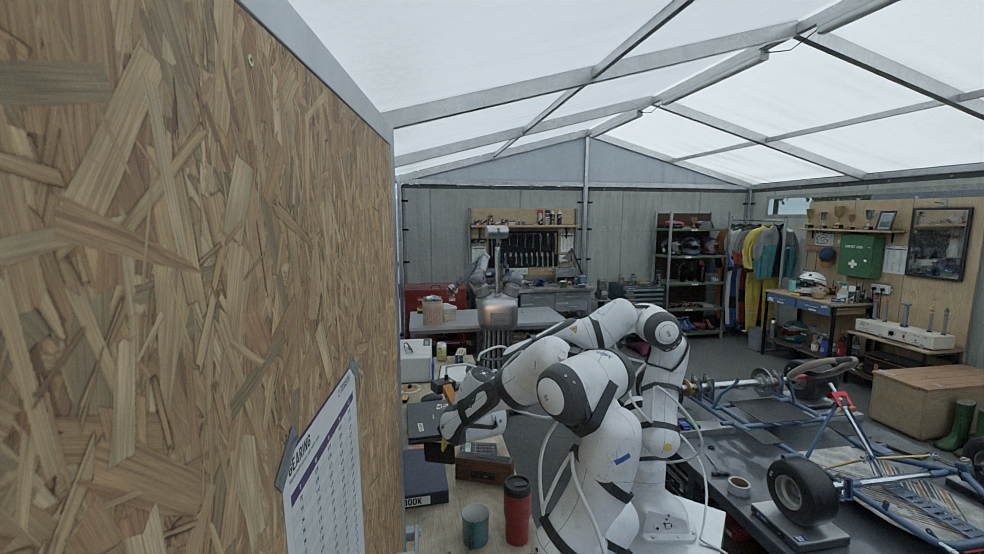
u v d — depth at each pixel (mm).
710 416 2830
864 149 4133
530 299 5287
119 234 170
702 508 1419
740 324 6010
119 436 169
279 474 310
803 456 2167
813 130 3924
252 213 276
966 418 3230
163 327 194
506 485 1182
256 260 280
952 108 3089
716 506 2371
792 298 4985
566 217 5891
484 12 1314
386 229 742
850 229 4717
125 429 172
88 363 155
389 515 750
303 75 365
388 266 758
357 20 1180
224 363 243
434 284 5518
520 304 5352
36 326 137
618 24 1720
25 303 133
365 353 581
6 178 128
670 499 1312
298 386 349
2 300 127
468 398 989
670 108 4233
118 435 168
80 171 153
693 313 6473
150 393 186
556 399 736
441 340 5328
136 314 178
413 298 5121
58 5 145
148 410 184
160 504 191
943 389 3307
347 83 498
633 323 1226
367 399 590
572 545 774
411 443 1708
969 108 2891
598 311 1246
